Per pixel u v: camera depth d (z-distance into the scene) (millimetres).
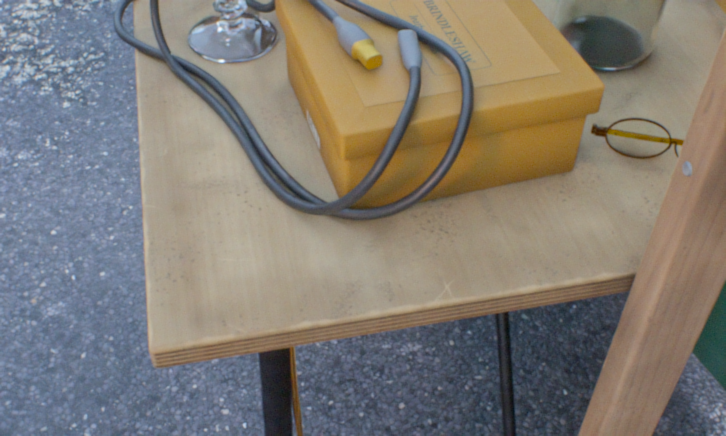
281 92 565
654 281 428
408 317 441
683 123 549
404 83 464
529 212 488
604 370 503
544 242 471
